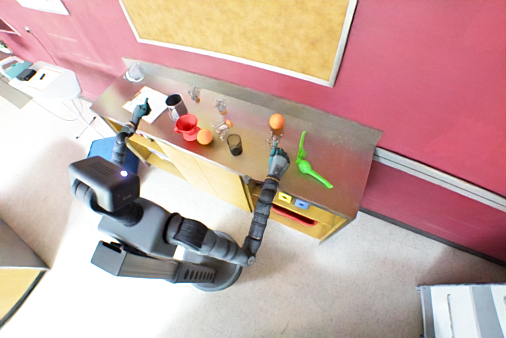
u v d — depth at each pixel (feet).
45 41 5.524
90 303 4.901
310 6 2.214
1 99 9.143
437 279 5.150
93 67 5.641
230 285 4.996
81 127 7.866
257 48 3.000
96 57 5.080
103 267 1.725
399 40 2.149
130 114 4.040
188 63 3.930
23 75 5.020
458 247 5.398
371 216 6.049
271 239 5.813
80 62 5.721
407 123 3.020
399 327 4.669
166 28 3.297
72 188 1.424
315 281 5.291
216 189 5.232
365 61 2.545
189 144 3.659
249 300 5.101
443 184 3.555
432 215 4.702
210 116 3.942
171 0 2.781
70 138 7.617
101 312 4.813
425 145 3.188
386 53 2.340
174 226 2.063
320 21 2.317
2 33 6.528
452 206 4.093
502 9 1.500
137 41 3.919
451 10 1.680
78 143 7.478
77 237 5.769
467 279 5.080
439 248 5.535
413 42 2.094
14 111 8.637
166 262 2.571
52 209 6.184
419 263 5.381
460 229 4.647
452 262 5.329
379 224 5.934
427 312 4.482
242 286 5.259
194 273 3.492
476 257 5.339
